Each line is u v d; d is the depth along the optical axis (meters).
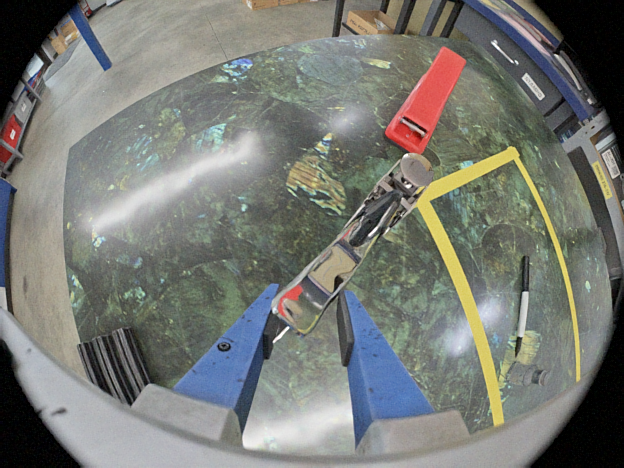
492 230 0.270
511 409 0.197
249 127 0.295
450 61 0.231
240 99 0.309
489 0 0.394
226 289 0.240
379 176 0.282
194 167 0.277
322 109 0.307
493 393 0.208
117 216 0.256
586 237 0.282
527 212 0.283
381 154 0.291
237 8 1.667
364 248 0.116
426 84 0.244
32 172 1.110
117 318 0.222
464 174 0.291
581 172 0.546
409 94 0.319
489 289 0.248
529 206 0.287
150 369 0.209
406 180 0.140
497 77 0.389
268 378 0.217
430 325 0.236
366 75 0.335
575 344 0.217
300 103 0.309
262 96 0.312
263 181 0.274
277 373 0.219
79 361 0.799
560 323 0.232
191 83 0.321
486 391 0.210
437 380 0.218
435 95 0.244
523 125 0.344
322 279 0.090
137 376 0.188
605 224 0.457
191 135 0.290
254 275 0.245
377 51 0.360
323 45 0.356
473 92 0.351
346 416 0.207
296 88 0.318
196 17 1.633
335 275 0.095
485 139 0.316
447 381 0.217
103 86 1.350
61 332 0.828
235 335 0.059
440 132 0.309
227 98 0.310
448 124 0.316
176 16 1.680
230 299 0.237
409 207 0.143
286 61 0.338
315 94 0.316
